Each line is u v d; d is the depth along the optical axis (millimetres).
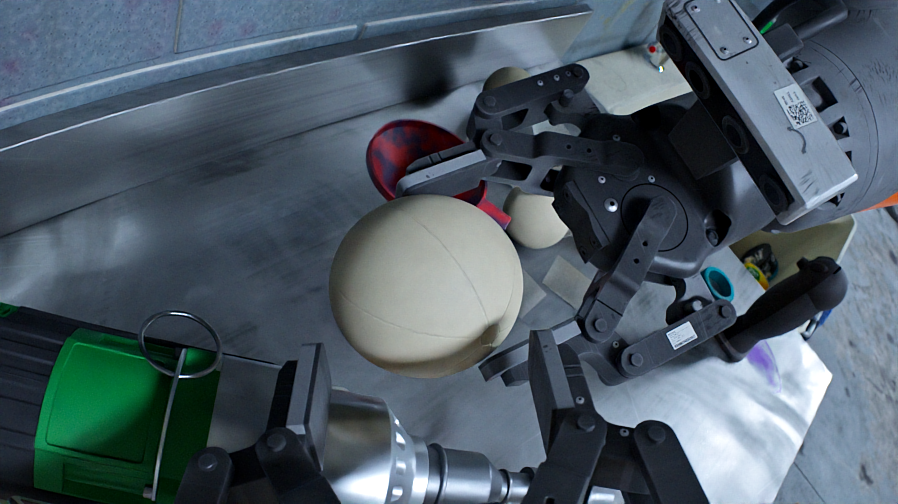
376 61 597
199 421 191
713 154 222
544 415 178
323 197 583
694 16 200
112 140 432
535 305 624
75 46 364
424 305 196
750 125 190
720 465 615
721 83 195
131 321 437
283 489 143
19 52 334
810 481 1964
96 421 175
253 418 203
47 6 323
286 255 530
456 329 200
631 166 245
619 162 245
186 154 513
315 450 168
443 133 519
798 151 185
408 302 196
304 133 616
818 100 248
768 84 191
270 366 220
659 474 144
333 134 633
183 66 456
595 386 600
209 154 537
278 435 156
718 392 674
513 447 523
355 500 208
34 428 166
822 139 184
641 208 247
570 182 248
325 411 188
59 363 178
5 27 312
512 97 257
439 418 509
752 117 190
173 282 470
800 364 776
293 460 150
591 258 252
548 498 135
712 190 244
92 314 426
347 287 206
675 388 647
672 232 247
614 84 1041
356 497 208
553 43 851
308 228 556
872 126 248
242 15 454
